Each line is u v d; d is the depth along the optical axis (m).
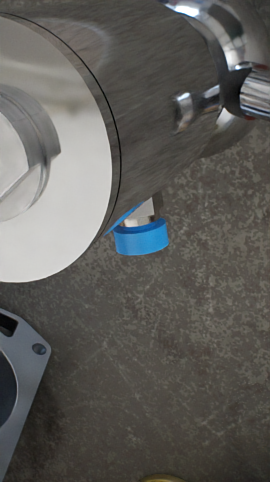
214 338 0.266
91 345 0.290
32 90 0.111
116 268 0.272
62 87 0.108
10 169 0.111
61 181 0.114
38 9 0.121
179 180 0.250
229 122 0.196
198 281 0.261
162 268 0.265
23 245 0.121
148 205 0.170
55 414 0.310
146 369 0.283
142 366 0.283
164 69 0.135
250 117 0.192
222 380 0.271
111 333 0.284
